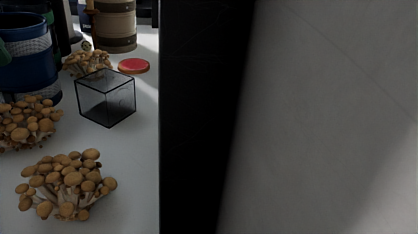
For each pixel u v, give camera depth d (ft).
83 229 1.131
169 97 0.563
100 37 2.619
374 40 0.238
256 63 0.508
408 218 0.209
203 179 0.706
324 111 0.309
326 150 0.306
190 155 0.656
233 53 0.532
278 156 0.425
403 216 0.213
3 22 1.751
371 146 0.243
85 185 1.068
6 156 1.442
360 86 0.254
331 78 0.296
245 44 0.565
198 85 0.558
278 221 0.427
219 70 0.547
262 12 0.476
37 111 1.490
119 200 1.266
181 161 0.662
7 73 1.598
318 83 0.319
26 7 1.911
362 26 0.251
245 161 0.576
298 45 0.361
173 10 0.473
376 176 0.238
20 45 1.544
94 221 1.166
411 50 0.204
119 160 1.483
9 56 1.452
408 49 0.206
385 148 0.228
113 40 2.617
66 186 1.103
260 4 0.484
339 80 0.283
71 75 2.145
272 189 0.447
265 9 0.463
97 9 2.482
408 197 0.208
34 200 1.095
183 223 0.792
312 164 0.334
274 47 0.432
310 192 0.339
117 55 2.673
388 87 0.224
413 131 0.203
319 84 0.317
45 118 1.467
